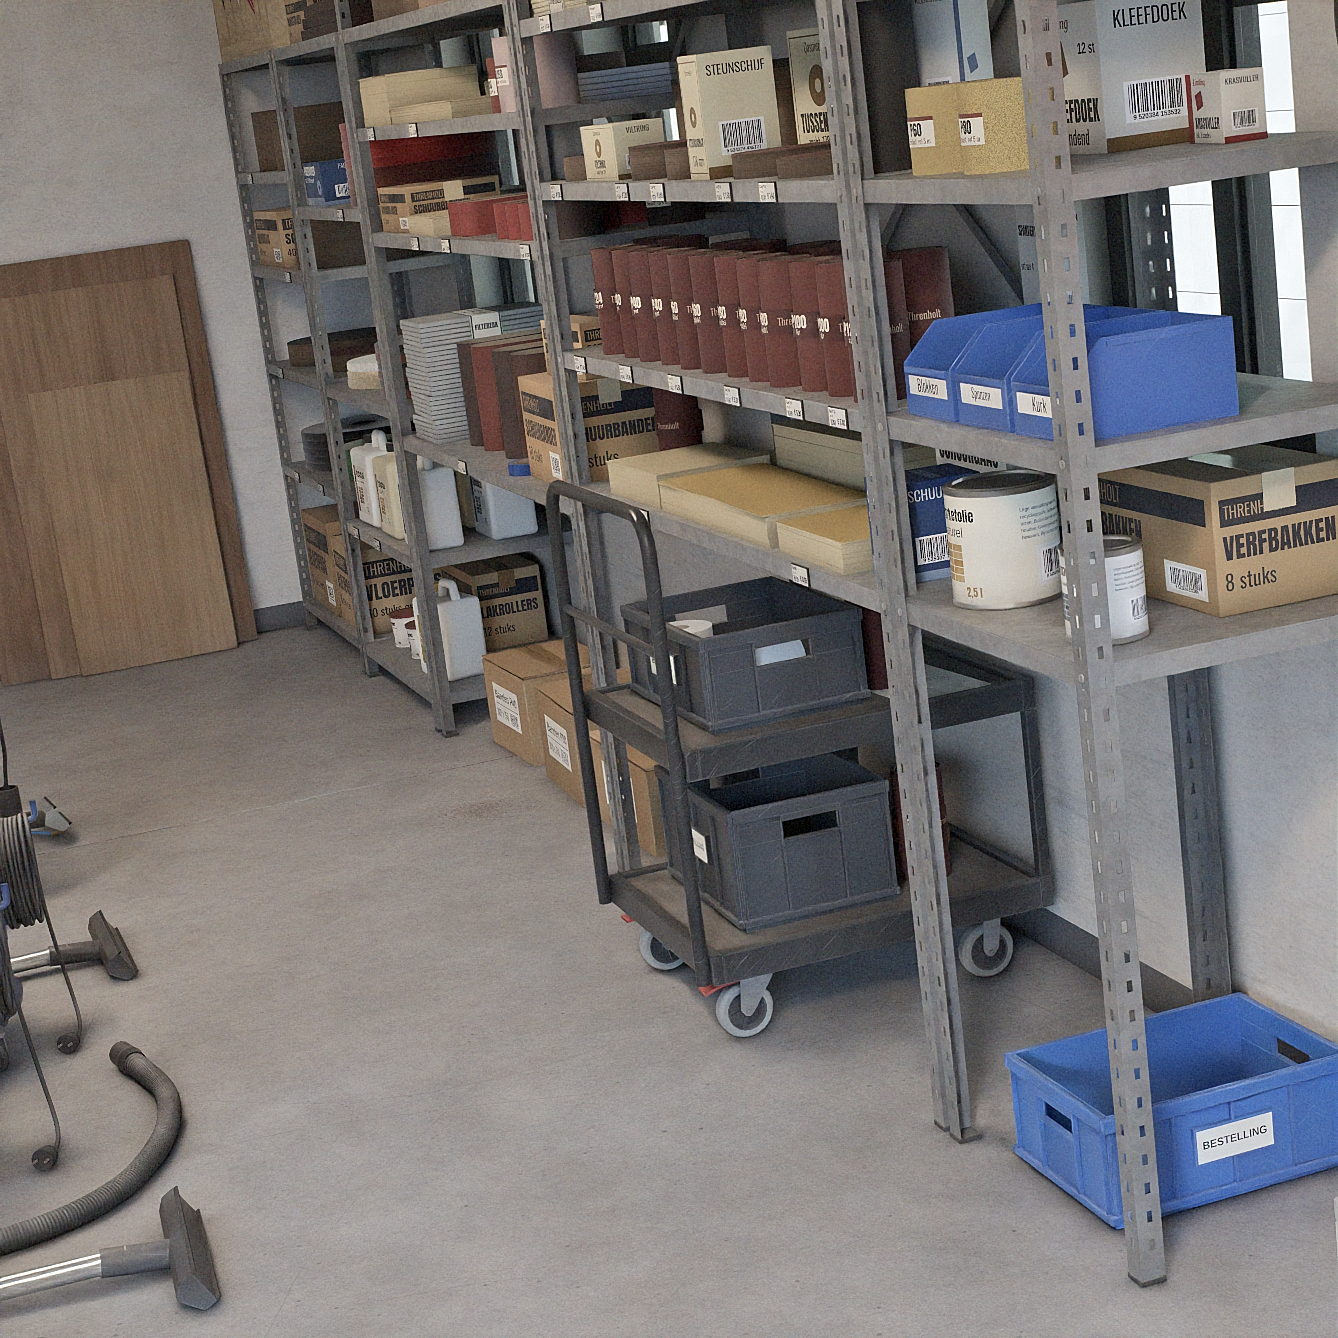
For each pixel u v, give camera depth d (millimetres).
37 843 6204
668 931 4475
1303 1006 3816
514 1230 3758
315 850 5846
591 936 5015
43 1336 3610
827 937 4336
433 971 4928
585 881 5367
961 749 4827
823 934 4333
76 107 7970
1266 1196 3567
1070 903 4506
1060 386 3092
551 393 5306
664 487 4671
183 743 7040
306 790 6381
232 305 8237
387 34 6389
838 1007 4477
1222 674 3855
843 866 4421
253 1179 4058
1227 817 3923
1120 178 3067
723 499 4397
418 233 6066
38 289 8003
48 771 6914
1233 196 3762
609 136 4626
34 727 7469
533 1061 4405
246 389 8299
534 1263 3644
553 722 6053
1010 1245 3518
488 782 6242
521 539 6797
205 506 8184
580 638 7178
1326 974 3737
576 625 7192
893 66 3634
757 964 4301
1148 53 3400
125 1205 4021
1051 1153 3671
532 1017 4616
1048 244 3052
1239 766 3860
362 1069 4468
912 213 4581
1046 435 3217
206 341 8229
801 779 4783
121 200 8064
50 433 8016
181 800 6437
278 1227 3870
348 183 6747
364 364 7124
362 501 7346
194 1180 4083
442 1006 4730
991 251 4275
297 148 7259
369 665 7593
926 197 3353
